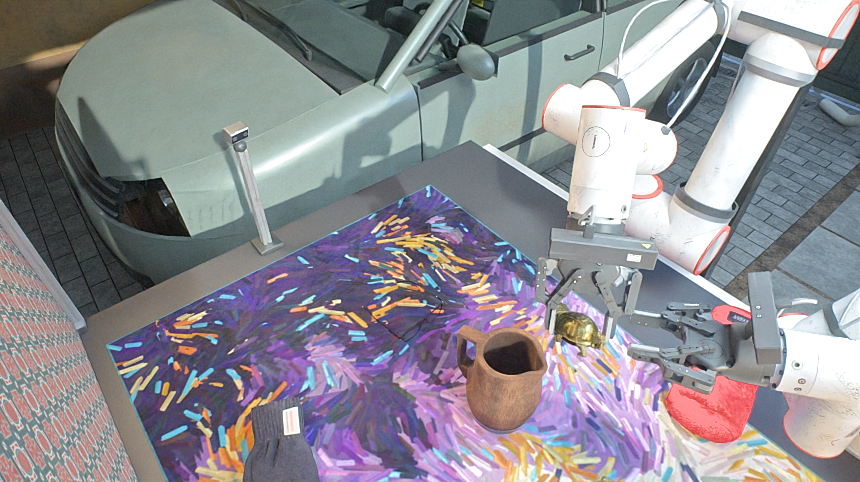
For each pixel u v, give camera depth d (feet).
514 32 8.646
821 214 9.153
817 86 12.346
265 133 5.440
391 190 4.706
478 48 5.609
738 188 3.170
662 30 2.747
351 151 5.760
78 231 8.676
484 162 5.033
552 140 8.258
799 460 2.931
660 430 3.064
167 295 3.792
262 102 5.744
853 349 1.995
